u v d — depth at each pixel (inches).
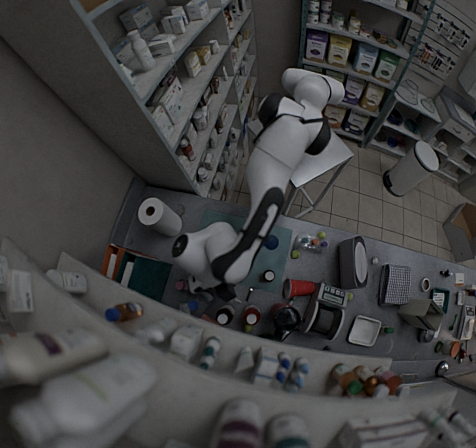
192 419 6.93
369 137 63.22
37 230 19.73
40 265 20.70
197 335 14.69
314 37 36.81
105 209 31.98
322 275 28.80
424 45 21.48
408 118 47.91
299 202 68.26
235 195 74.03
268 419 6.29
